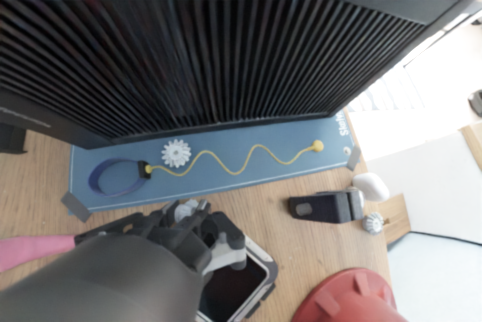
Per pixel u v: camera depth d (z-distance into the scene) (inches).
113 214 7.20
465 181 17.24
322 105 8.69
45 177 6.92
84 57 3.16
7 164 6.74
